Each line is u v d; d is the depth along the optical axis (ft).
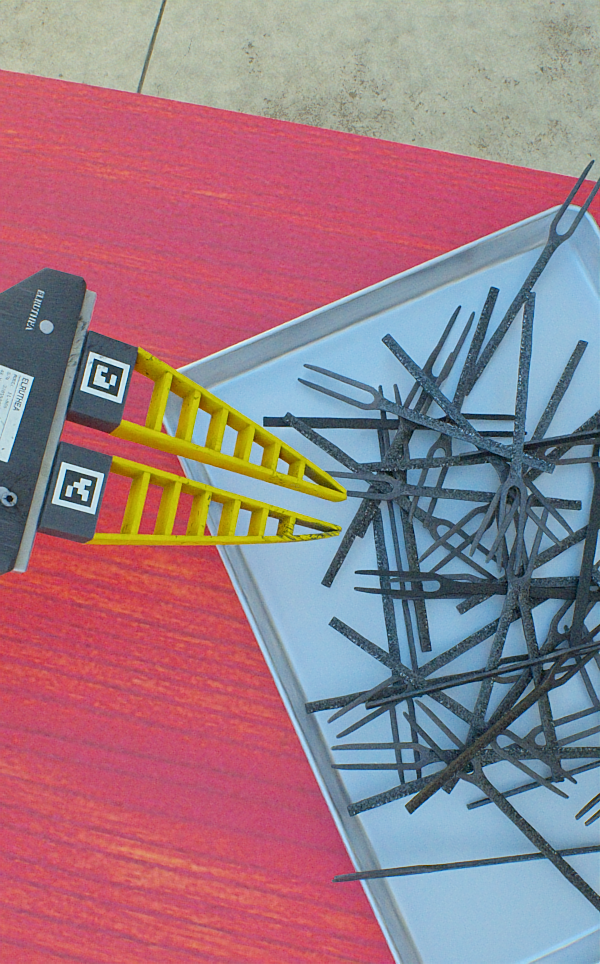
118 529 1.651
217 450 1.270
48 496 1.135
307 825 1.555
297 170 1.770
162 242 1.748
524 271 1.721
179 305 1.725
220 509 1.644
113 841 1.555
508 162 4.543
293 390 1.689
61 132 1.793
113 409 1.195
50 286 1.167
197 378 1.658
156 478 1.233
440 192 1.757
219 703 1.593
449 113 4.596
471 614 1.610
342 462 1.583
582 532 1.608
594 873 1.530
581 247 1.706
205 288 1.730
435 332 1.704
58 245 1.751
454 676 1.544
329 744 1.575
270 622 1.609
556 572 1.621
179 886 1.540
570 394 1.678
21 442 1.116
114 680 1.603
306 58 4.664
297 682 1.591
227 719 1.588
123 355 1.214
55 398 1.148
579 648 1.517
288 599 1.621
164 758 1.578
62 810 1.565
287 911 1.531
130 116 1.797
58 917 1.534
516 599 1.551
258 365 1.696
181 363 1.705
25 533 1.129
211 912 1.532
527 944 1.512
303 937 1.523
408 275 1.653
